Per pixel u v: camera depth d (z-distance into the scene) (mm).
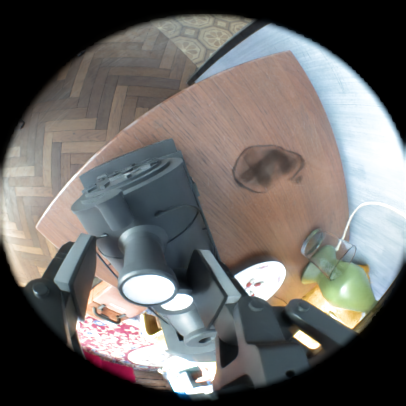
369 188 283
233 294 56
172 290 55
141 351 1294
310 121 208
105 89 527
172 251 86
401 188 189
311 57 173
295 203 253
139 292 51
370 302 194
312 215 279
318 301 425
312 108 201
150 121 153
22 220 569
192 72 608
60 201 149
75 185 150
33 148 494
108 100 554
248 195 219
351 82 154
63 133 535
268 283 292
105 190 74
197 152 180
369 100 150
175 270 88
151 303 55
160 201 77
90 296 650
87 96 511
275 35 177
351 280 240
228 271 77
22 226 577
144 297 53
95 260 72
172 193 82
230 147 189
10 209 520
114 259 81
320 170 247
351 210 395
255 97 173
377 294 429
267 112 185
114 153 154
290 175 230
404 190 183
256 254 266
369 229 354
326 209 290
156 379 1614
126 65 507
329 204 288
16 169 482
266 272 270
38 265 673
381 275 368
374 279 422
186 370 1322
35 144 492
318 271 322
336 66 151
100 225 71
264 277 289
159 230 78
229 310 52
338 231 343
